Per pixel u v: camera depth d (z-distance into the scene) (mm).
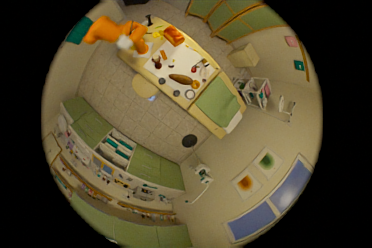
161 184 1198
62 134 453
